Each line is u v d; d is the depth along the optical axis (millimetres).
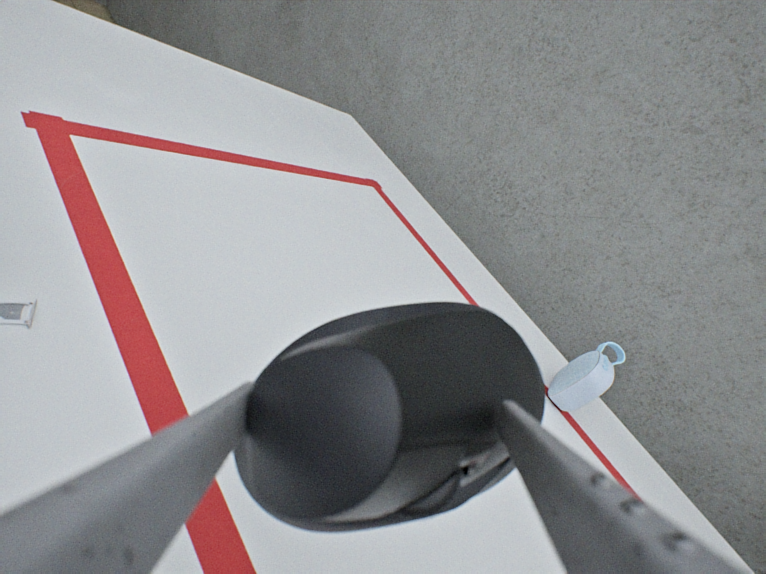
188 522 190
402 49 967
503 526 309
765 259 587
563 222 765
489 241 868
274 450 73
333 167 606
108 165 322
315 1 1145
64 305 225
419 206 723
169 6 1729
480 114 853
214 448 69
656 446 700
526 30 776
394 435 64
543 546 319
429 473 76
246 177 436
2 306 206
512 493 341
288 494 68
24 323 205
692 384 658
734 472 634
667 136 649
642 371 703
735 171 600
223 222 360
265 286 335
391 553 240
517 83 796
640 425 713
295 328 322
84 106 355
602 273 730
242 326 291
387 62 1000
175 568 176
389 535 247
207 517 196
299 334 320
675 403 676
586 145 727
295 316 331
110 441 194
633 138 679
